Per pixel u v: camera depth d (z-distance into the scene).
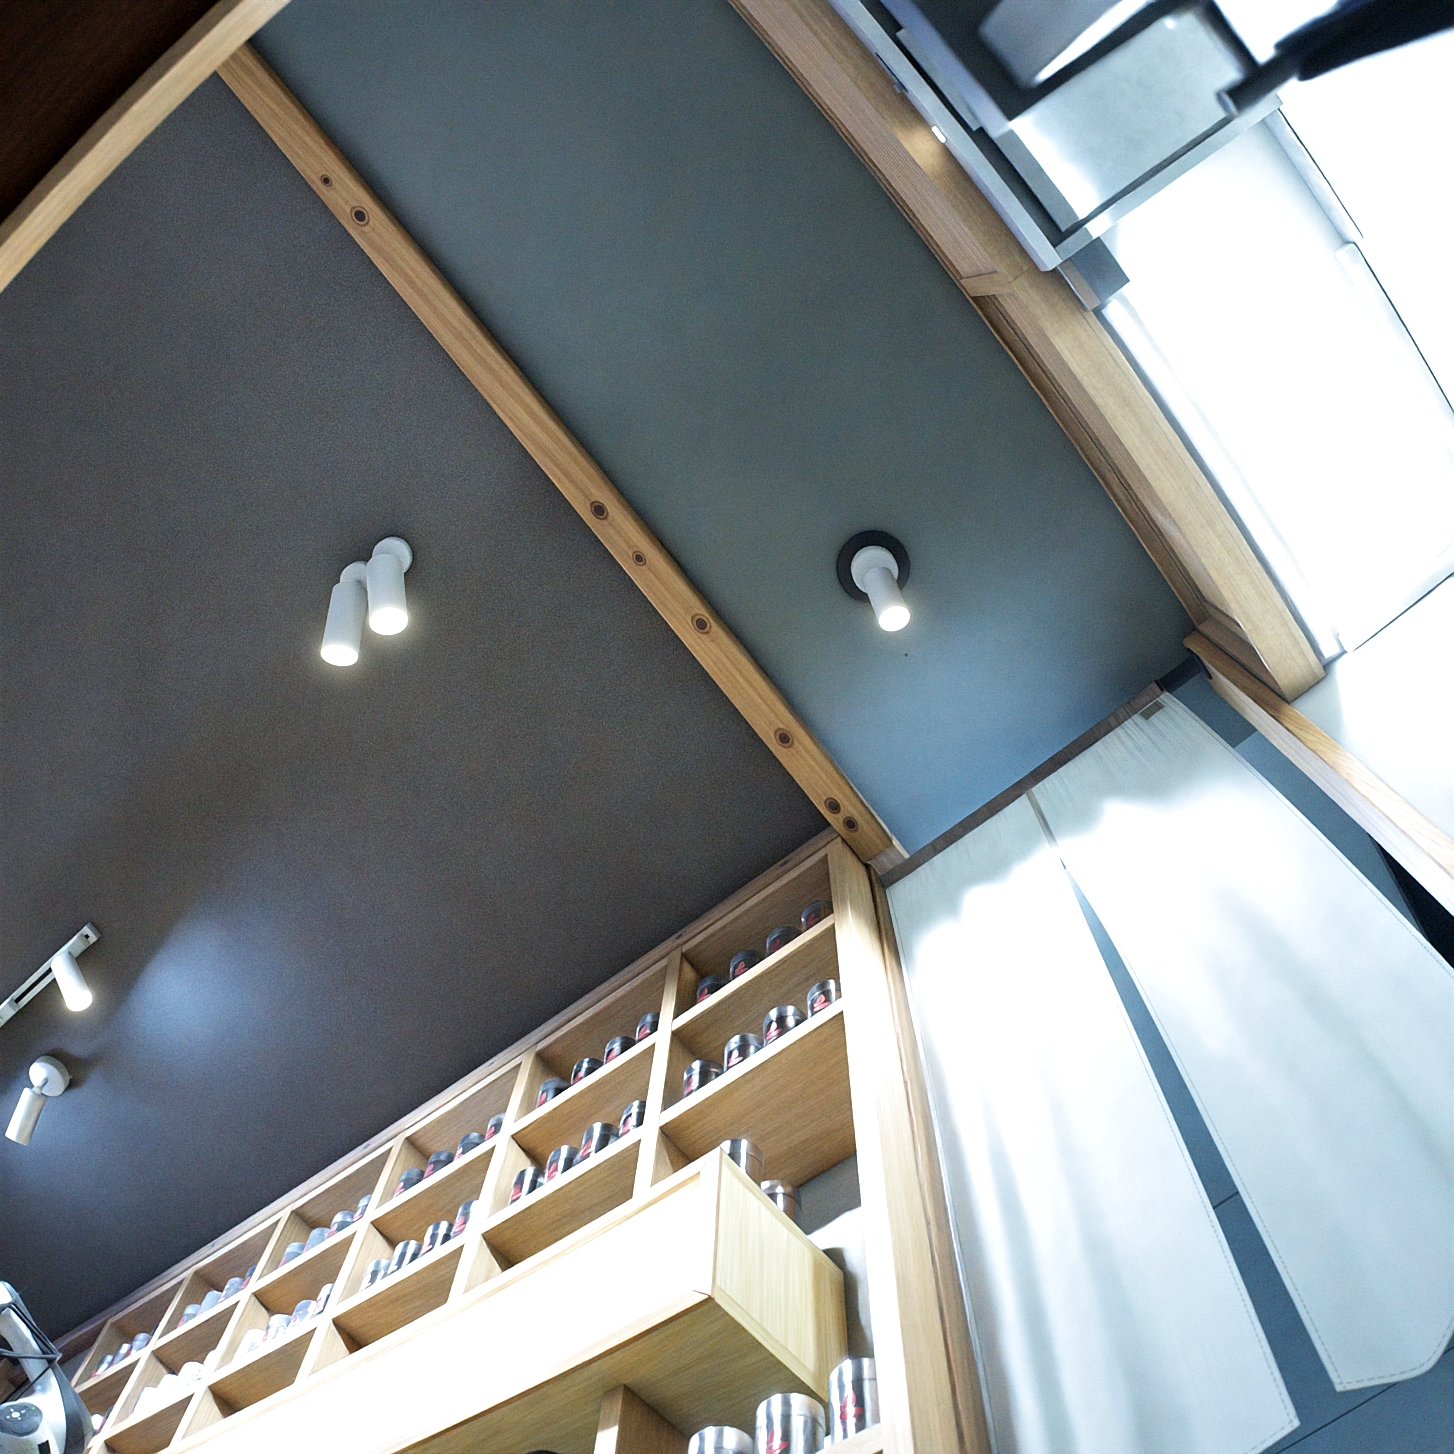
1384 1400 2.755
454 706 2.297
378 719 2.309
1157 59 1.485
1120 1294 1.130
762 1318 1.338
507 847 2.372
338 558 2.225
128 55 0.662
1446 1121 1.036
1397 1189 0.983
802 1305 1.437
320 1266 2.257
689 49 1.953
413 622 2.254
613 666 2.265
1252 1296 2.645
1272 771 2.276
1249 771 1.757
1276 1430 0.884
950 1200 1.456
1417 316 1.568
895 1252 1.241
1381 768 1.497
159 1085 2.572
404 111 1.994
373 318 2.100
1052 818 2.073
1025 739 2.276
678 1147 1.823
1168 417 1.705
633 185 2.024
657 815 2.343
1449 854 1.268
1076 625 2.212
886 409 2.118
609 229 2.047
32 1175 2.677
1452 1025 1.102
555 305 2.086
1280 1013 1.284
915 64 1.523
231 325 2.108
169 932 2.459
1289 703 1.788
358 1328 1.963
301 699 2.304
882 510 2.168
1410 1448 2.811
